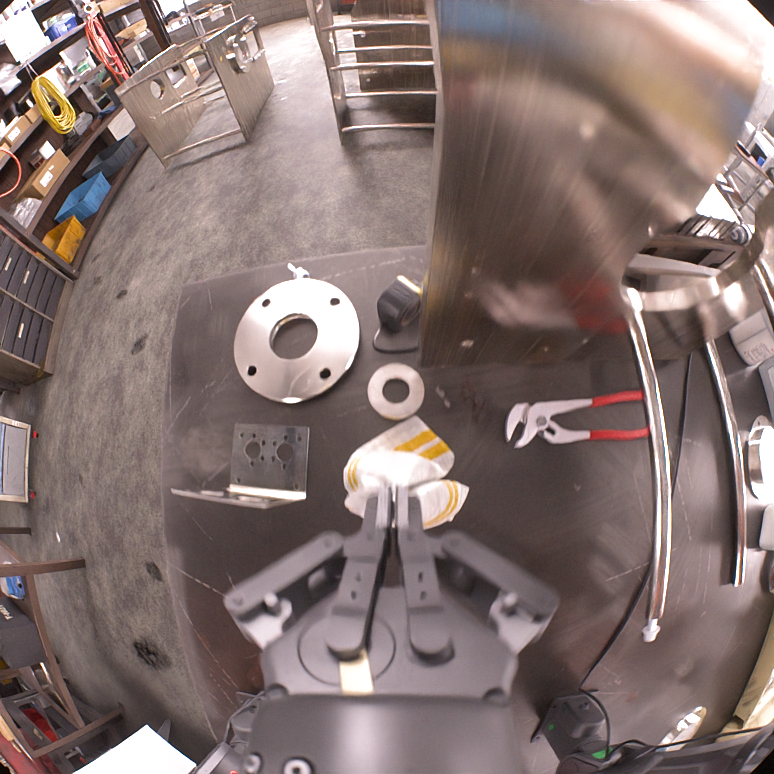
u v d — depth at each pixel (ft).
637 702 0.713
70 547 3.025
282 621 0.314
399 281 1.180
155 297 3.966
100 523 3.127
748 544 0.854
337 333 1.266
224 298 1.429
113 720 1.859
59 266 3.855
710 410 1.111
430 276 0.669
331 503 1.159
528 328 0.926
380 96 5.065
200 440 1.253
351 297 1.375
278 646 0.261
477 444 1.181
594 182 0.370
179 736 2.126
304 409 1.259
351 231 3.954
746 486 0.960
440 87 0.273
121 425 3.476
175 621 2.765
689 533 0.968
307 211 4.121
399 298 1.156
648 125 0.231
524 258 0.594
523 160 0.359
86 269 4.433
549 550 1.048
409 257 1.413
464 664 0.235
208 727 2.253
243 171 4.574
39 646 1.418
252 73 4.384
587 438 1.130
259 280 1.438
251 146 4.811
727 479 0.999
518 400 1.212
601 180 0.362
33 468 3.407
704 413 1.112
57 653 2.371
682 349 1.070
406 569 0.355
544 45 0.175
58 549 3.011
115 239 4.531
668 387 1.168
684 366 1.186
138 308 3.952
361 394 1.260
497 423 1.195
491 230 0.519
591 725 0.575
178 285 3.973
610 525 1.044
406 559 0.376
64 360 3.891
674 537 0.979
